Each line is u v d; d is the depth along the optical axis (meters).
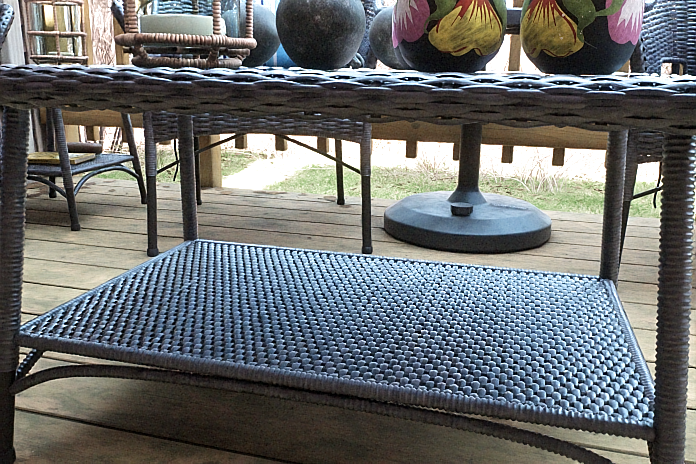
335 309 0.846
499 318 0.821
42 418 0.869
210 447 0.814
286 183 4.485
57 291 1.347
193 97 0.563
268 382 0.663
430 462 0.785
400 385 0.649
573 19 0.543
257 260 1.056
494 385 0.650
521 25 0.591
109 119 2.499
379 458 0.791
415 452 0.805
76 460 0.778
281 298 0.883
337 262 1.048
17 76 0.610
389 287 0.931
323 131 1.567
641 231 1.921
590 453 0.589
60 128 1.783
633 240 1.818
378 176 4.852
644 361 0.699
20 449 0.799
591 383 0.655
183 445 0.812
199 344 0.728
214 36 0.682
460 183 1.844
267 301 0.871
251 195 2.359
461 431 0.853
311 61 0.654
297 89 0.534
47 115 2.162
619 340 0.756
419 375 0.670
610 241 0.946
